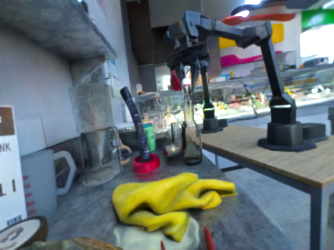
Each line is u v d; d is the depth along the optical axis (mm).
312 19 5530
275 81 615
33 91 551
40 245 111
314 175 410
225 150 721
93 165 619
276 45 5552
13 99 471
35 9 418
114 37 1908
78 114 433
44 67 619
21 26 476
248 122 2365
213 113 1155
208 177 386
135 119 504
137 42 3475
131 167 547
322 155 510
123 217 259
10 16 424
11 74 473
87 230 274
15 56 494
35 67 573
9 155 244
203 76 1094
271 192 1827
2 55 450
